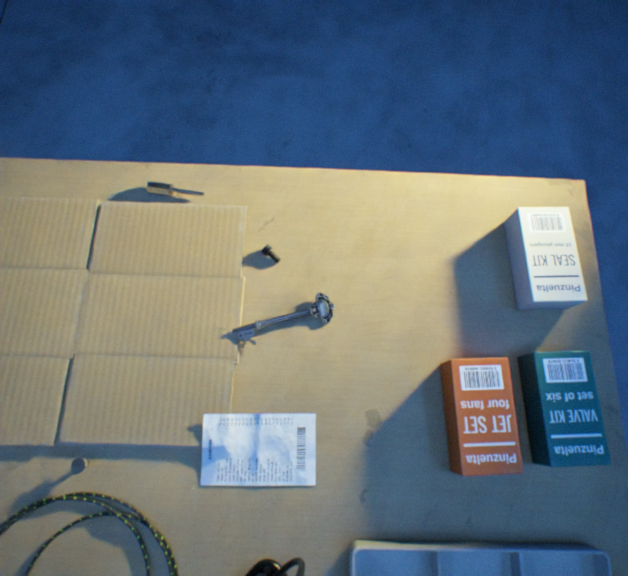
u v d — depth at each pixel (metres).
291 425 0.483
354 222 0.554
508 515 0.466
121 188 0.556
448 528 0.461
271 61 1.595
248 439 0.477
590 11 1.716
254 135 1.506
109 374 0.485
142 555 0.444
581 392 0.465
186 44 1.604
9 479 0.459
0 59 1.559
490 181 0.577
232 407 0.487
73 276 0.515
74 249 0.524
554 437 0.451
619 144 1.548
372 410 0.492
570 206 0.571
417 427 0.488
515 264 0.532
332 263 0.538
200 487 0.463
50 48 1.579
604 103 1.595
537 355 0.474
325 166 1.482
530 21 1.691
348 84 1.579
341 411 0.490
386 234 0.551
